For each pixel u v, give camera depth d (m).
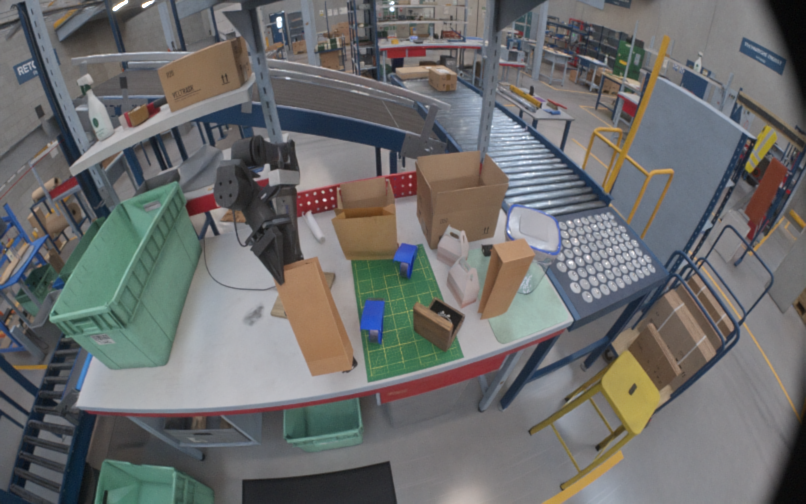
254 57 0.820
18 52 2.136
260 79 0.873
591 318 0.843
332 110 1.537
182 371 0.764
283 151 0.711
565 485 1.064
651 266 0.904
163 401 0.690
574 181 1.361
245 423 0.978
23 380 0.834
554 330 0.801
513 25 4.822
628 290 0.855
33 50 0.604
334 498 1.215
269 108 0.946
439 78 2.417
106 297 0.802
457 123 1.932
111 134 0.824
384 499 1.204
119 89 1.134
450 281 0.909
